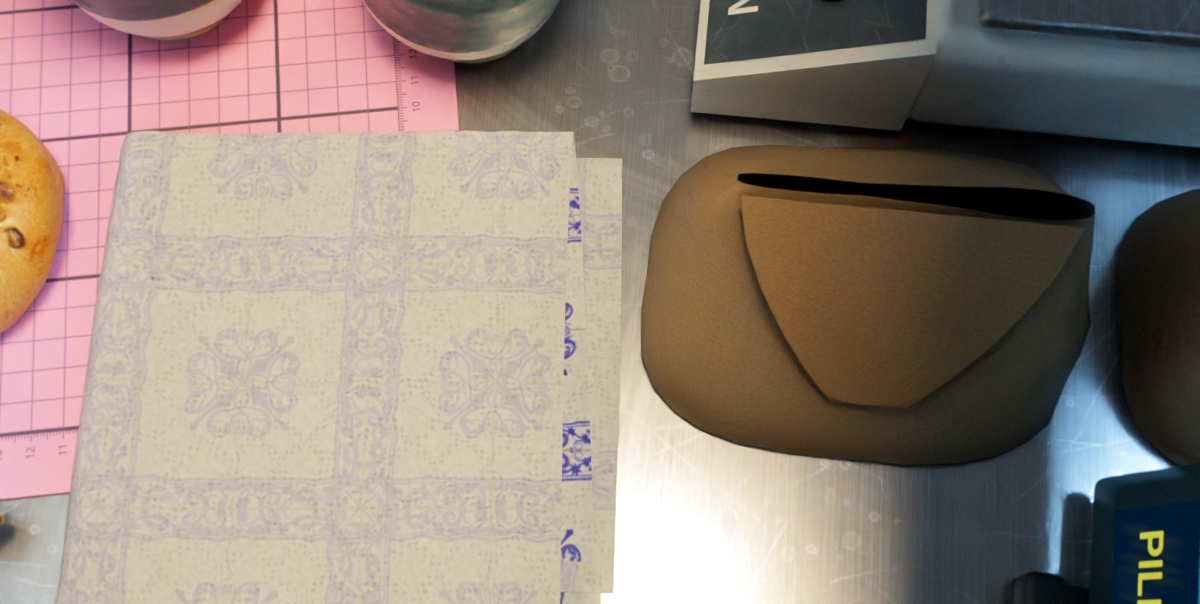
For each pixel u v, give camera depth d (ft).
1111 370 1.404
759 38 1.376
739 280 1.221
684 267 1.257
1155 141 1.425
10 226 1.342
